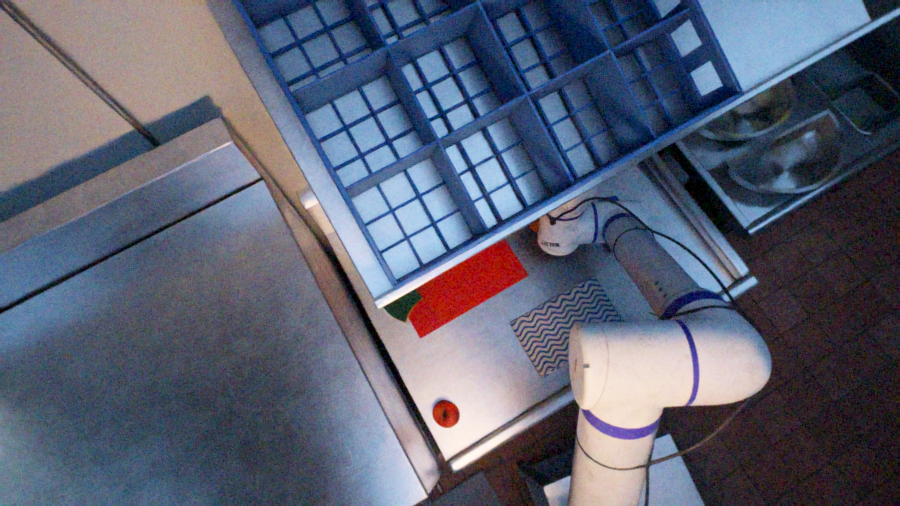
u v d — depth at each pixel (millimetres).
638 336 712
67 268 895
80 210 810
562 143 731
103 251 906
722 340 703
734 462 2057
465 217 691
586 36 676
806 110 1511
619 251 1095
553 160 654
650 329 722
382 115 695
